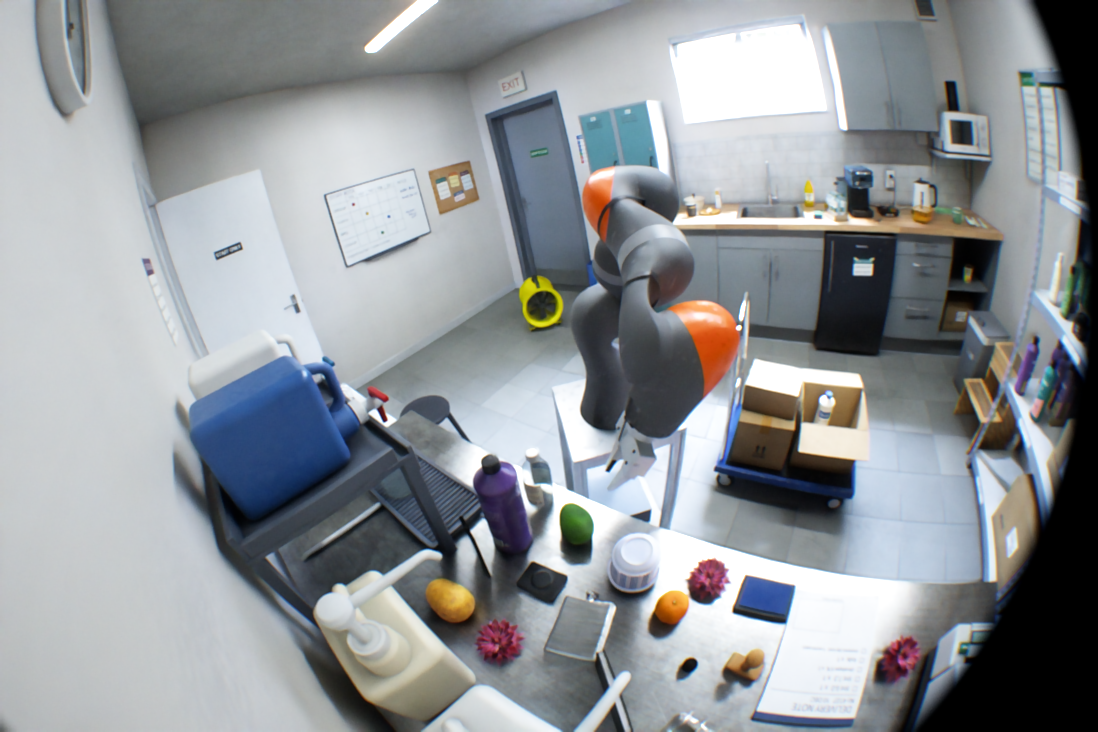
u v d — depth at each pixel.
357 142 3.141
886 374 1.149
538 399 2.447
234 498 0.421
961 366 0.600
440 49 2.912
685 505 1.282
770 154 2.002
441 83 3.727
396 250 3.485
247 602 0.318
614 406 1.030
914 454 0.644
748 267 2.010
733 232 2.026
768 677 0.171
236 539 0.372
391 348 3.493
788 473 1.002
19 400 0.114
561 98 3.209
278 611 0.397
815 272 1.623
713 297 2.287
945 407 0.628
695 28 2.037
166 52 1.274
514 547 0.589
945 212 0.826
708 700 0.195
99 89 0.616
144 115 1.783
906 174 1.123
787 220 1.717
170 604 0.162
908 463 0.643
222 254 2.231
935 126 0.708
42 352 0.170
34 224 0.203
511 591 0.520
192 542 0.298
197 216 2.087
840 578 0.229
